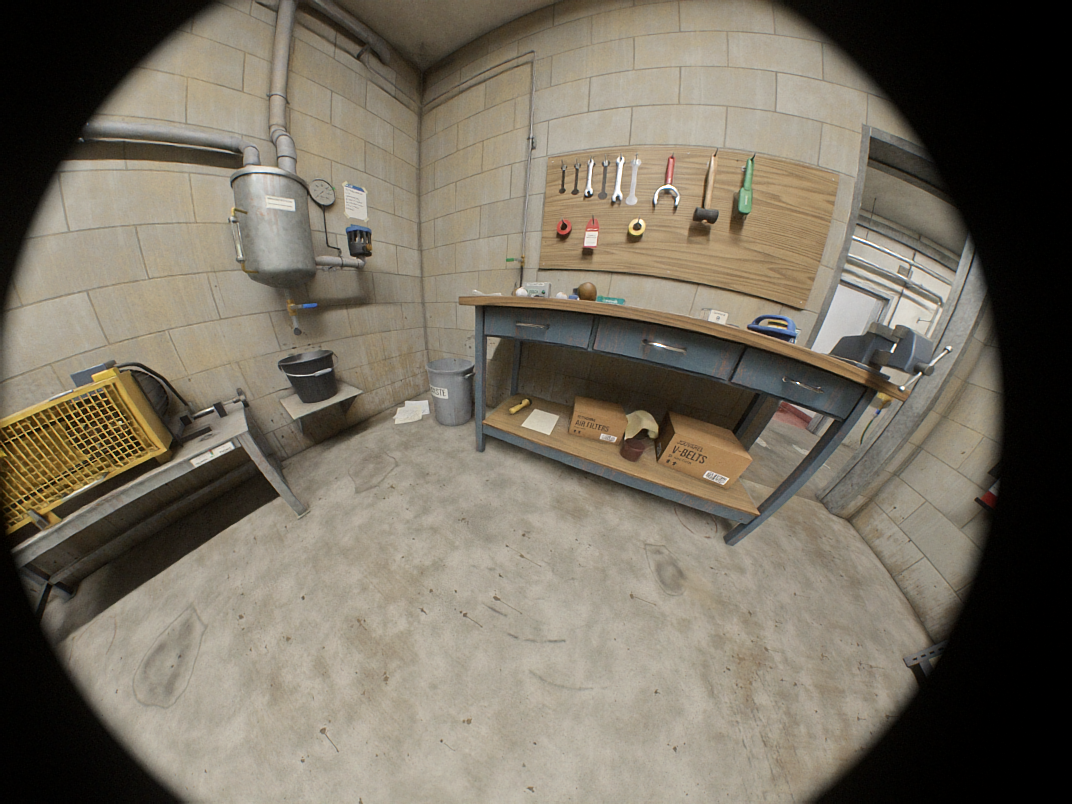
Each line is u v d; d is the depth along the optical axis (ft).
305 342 3.104
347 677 0.993
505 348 4.696
